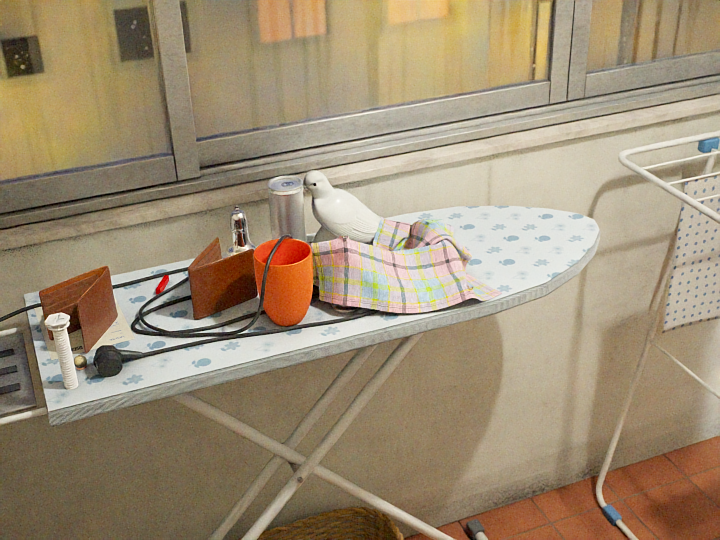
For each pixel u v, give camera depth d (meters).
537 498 2.425
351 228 1.657
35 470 1.843
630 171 2.074
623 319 2.272
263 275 1.438
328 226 1.652
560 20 1.938
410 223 1.814
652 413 2.469
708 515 2.358
